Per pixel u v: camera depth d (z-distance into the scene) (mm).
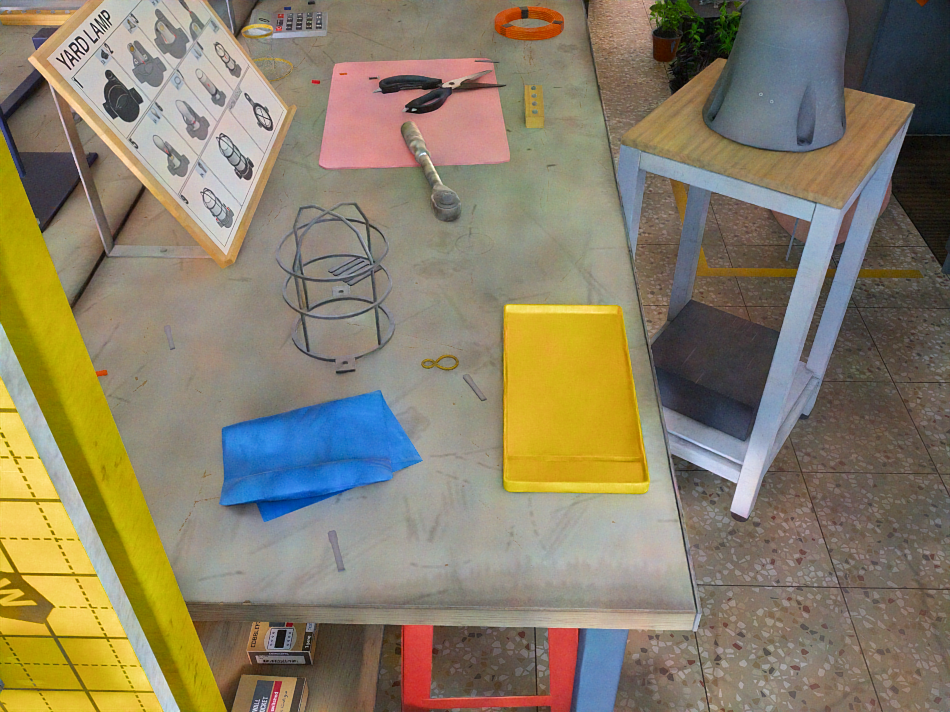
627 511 834
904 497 1896
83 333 1043
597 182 1300
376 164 1339
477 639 1647
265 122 1375
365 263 1144
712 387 1797
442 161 1344
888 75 3022
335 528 822
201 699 549
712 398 1804
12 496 349
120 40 1113
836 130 1465
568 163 1344
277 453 884
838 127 1467
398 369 990
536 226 1211
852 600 1704
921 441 2020
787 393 1619
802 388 1939
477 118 1454
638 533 814
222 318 1063
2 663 434
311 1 1874
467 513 834
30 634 416
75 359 380
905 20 2899
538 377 970
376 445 894
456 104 1494
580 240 1184
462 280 1117
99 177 1324
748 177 1406
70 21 1038
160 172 1082
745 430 1799
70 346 375
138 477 872
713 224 2720
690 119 1546
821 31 1363
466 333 1037
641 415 931
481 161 1343
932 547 1796
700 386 1805
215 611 771
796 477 1941
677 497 847
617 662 864
